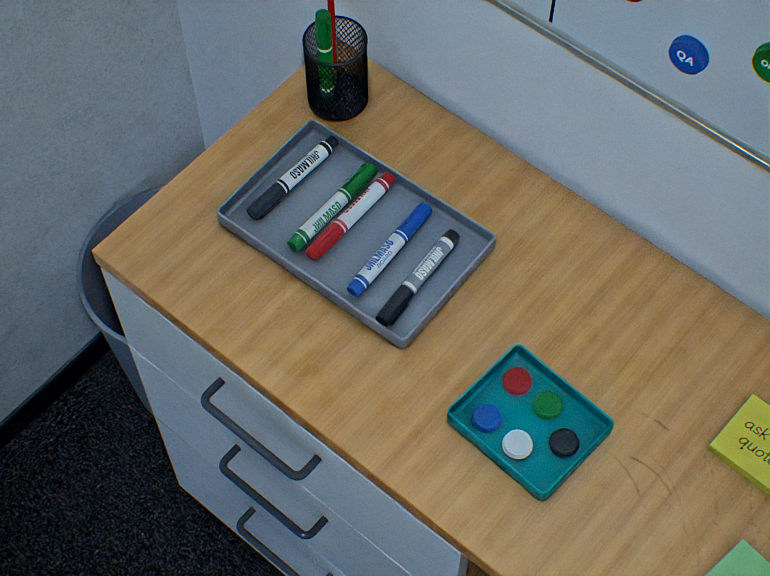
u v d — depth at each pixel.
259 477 1.577
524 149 1.460
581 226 1.403
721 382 1.306
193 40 1.844
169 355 1.468
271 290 1.362
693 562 1.210
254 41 1.720
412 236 1.392
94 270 1.954
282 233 1.394
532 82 1.362
